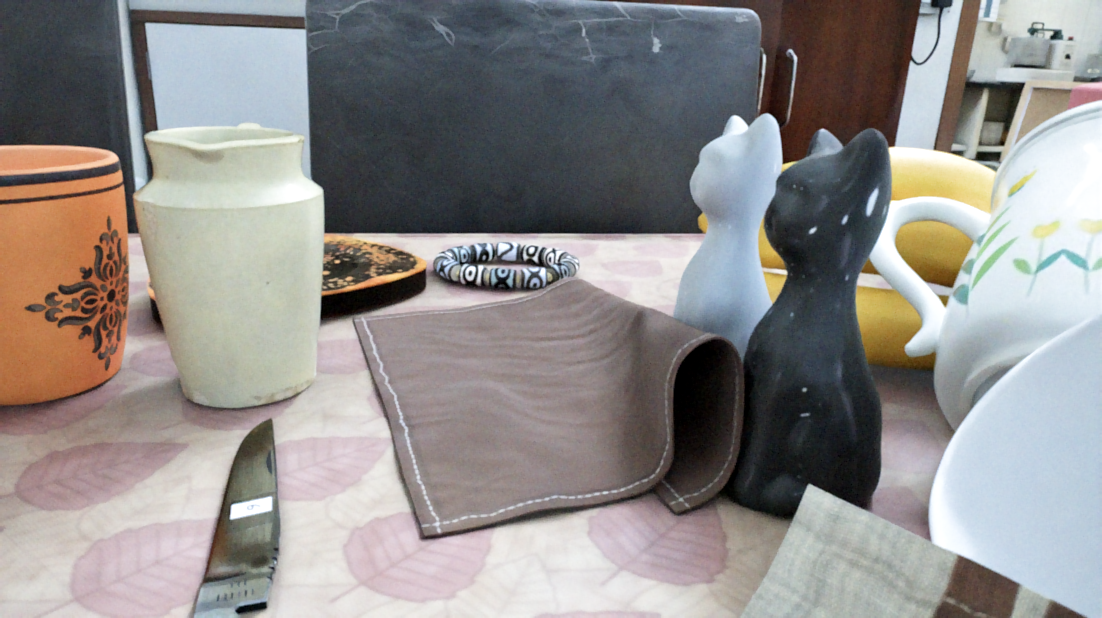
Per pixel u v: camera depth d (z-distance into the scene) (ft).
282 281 0.861
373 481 0.760
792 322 0.698
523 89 2.055
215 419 0.870
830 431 0.703
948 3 6.604
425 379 0.992
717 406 0.826
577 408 0.923
